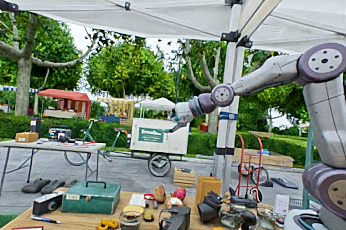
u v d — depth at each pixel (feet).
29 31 20.121
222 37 4.123
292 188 13.722
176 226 2.255
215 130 26.251
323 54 1.416
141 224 2.824
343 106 1.412
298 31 4.571
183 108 1.865
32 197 8.464
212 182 3.355
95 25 4.223
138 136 12.547
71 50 70.992
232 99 1.707
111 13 4.207
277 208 3.684
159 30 4.280
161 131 2.035
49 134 9.603
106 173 12.607
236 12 4.125
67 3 4.153
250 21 3.704
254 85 1.644
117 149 19.752
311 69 1.438
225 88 1.707
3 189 9.114
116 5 4.071
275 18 4.536
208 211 2.970
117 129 13.863
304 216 1.678
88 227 2.646
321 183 1.376
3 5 3.874
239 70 4.317
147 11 4.051
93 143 10.070
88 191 3.129
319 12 4.578
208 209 2.982
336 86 1.421
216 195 3.085
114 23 4.230
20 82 24.243
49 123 20.390
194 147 21.411
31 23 19.603
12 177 10.639
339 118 1.409
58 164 13.728
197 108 1.816
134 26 4.267
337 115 1.414
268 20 4.541
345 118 1.402
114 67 73.697
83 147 8.557
